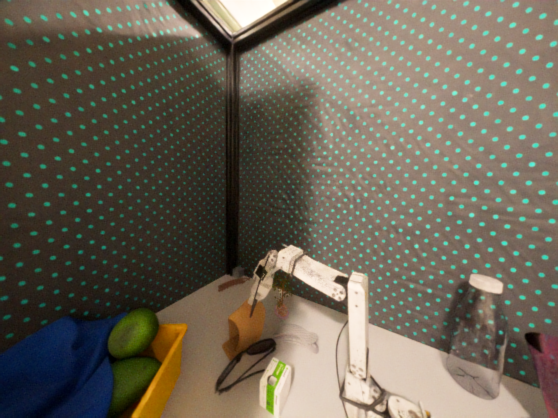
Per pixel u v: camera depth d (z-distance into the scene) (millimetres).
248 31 605
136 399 249
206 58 598
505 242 355
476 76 360
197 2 525
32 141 309
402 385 343
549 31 310
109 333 309
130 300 457
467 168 376
